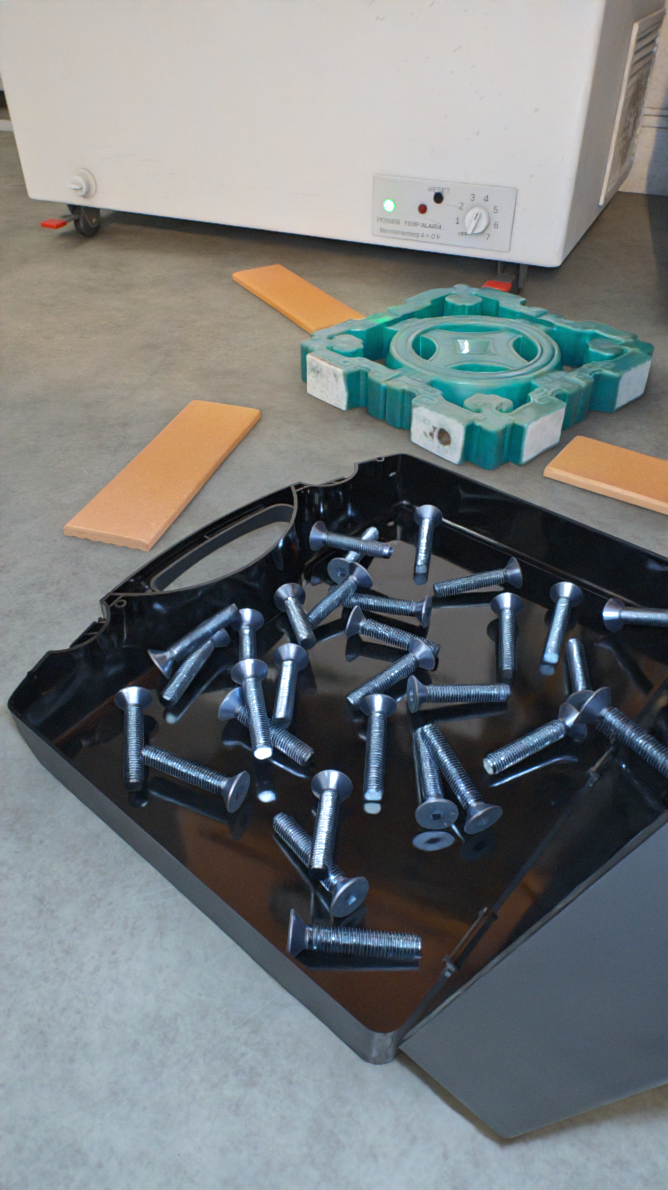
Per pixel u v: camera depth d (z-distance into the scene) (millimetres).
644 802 412
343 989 382
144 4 1032
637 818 405
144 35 1055
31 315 1066
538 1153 332
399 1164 329
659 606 584
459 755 490
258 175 1100
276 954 356
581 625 580
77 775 432
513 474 746
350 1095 349
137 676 541
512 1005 235
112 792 470
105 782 476
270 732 487
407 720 512
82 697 512
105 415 844
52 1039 368
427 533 645
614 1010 203
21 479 746
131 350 974
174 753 492
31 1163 331
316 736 502
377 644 566
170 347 981
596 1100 234
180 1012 377
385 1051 341
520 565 635
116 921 411
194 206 1169
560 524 610
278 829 440
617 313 1056
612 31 909
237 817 456
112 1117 343
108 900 420
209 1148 334
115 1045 366
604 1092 229
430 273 1185
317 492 646
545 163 941
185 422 809
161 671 524
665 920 171
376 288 1137
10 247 1299
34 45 1129
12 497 722
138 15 1043
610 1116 342
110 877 431
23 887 427
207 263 1228
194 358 955
